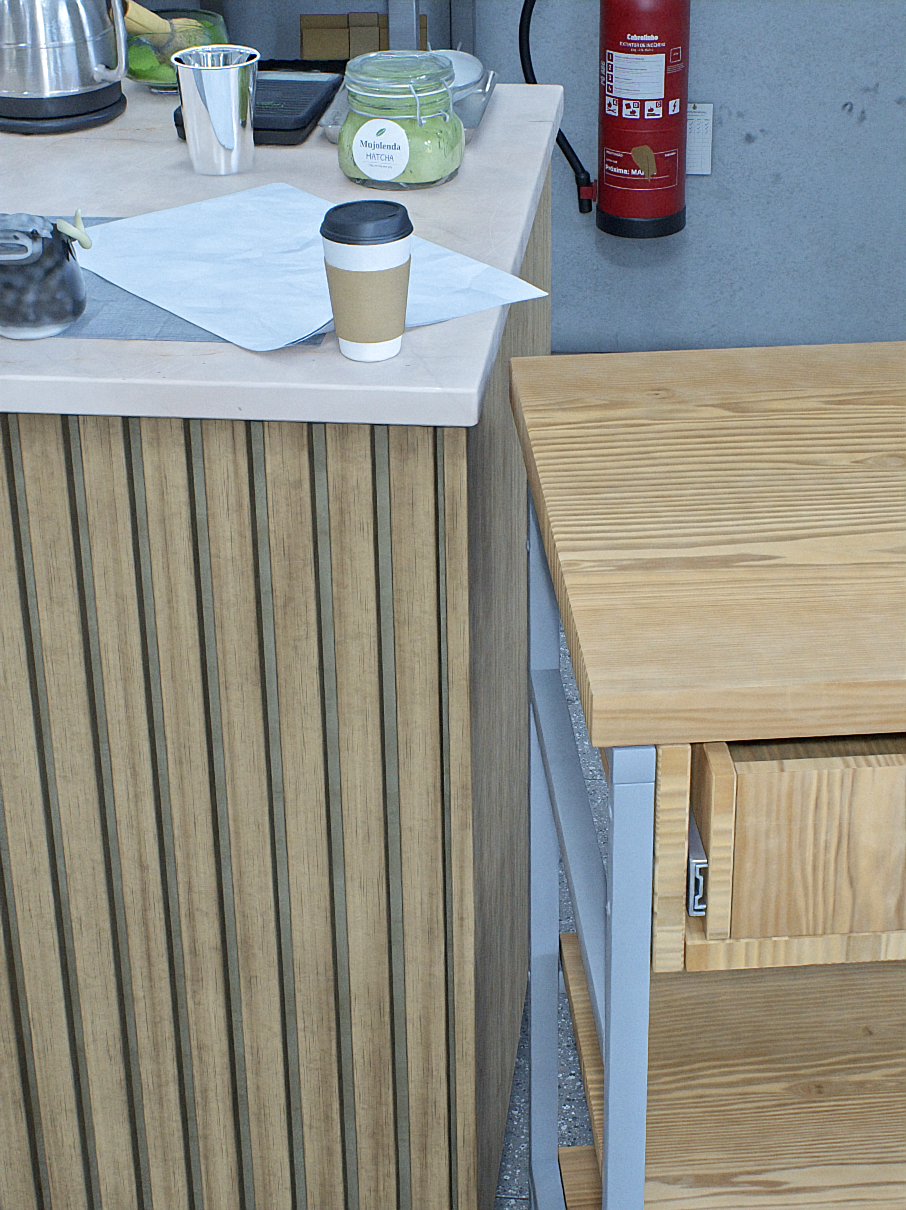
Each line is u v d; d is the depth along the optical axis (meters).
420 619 1.821
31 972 2.019
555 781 1.701
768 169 4.201
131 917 1.980
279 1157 2.079
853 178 4.191
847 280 4.276
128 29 2.335
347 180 2.127
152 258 1.943
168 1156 2.093
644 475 1.561
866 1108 1.781
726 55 4.119
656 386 1.695
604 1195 1.484
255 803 1.915
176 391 1.720
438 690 1.850
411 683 1.848
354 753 1.883
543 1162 2.063
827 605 1.396
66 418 1.795
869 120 4.141
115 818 1.941
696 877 1.376
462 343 1.772
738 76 4.133
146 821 1.935
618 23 3.954
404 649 1.835
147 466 1.789
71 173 2.159
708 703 1.316
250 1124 2.067
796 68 4.115
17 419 1.785
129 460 1.802
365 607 1.822
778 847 1.358
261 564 1.841
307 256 1.942
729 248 4.275
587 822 1.653
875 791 1.346
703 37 4.109
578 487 1.546
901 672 1.324
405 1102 2.063
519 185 2.106
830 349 1.752
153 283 1.889
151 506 1.804
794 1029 1.867
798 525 1.491
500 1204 2.394
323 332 1.779
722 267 4.292
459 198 2.077
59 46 2.233
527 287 1.876
